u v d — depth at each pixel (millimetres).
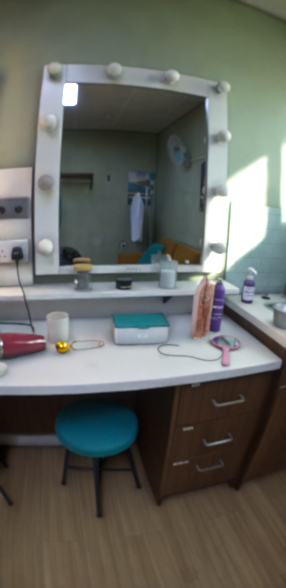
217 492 1186
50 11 812
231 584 665
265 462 1114
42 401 1358
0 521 929
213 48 1014
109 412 1144
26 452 1401
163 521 1035
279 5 834
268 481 1210
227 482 1238
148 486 1246
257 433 1075
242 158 1223
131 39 945
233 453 1097
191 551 863
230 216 1293
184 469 1061
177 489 1106
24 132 1010
